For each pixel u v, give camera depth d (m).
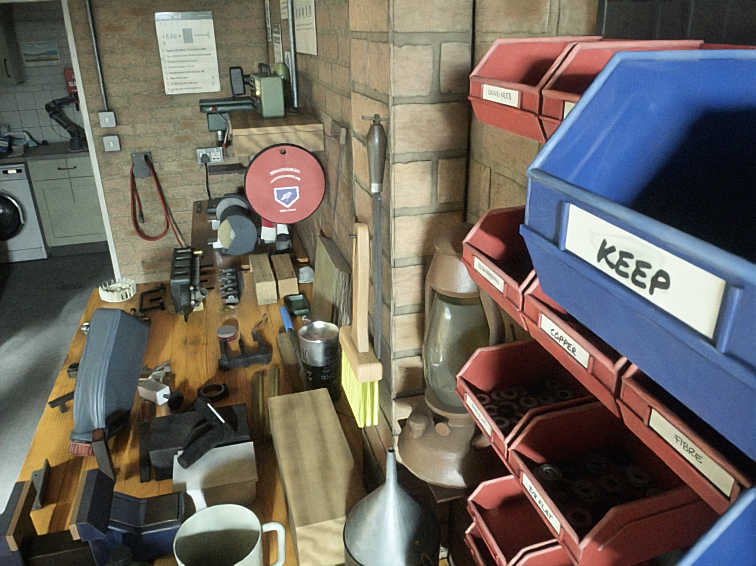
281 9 2.405
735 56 0.249
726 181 0.275
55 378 3.256
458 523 1.018
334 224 1.844
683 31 0.390
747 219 0.289
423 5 0.696
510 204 0.690
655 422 0.289
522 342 0.563
